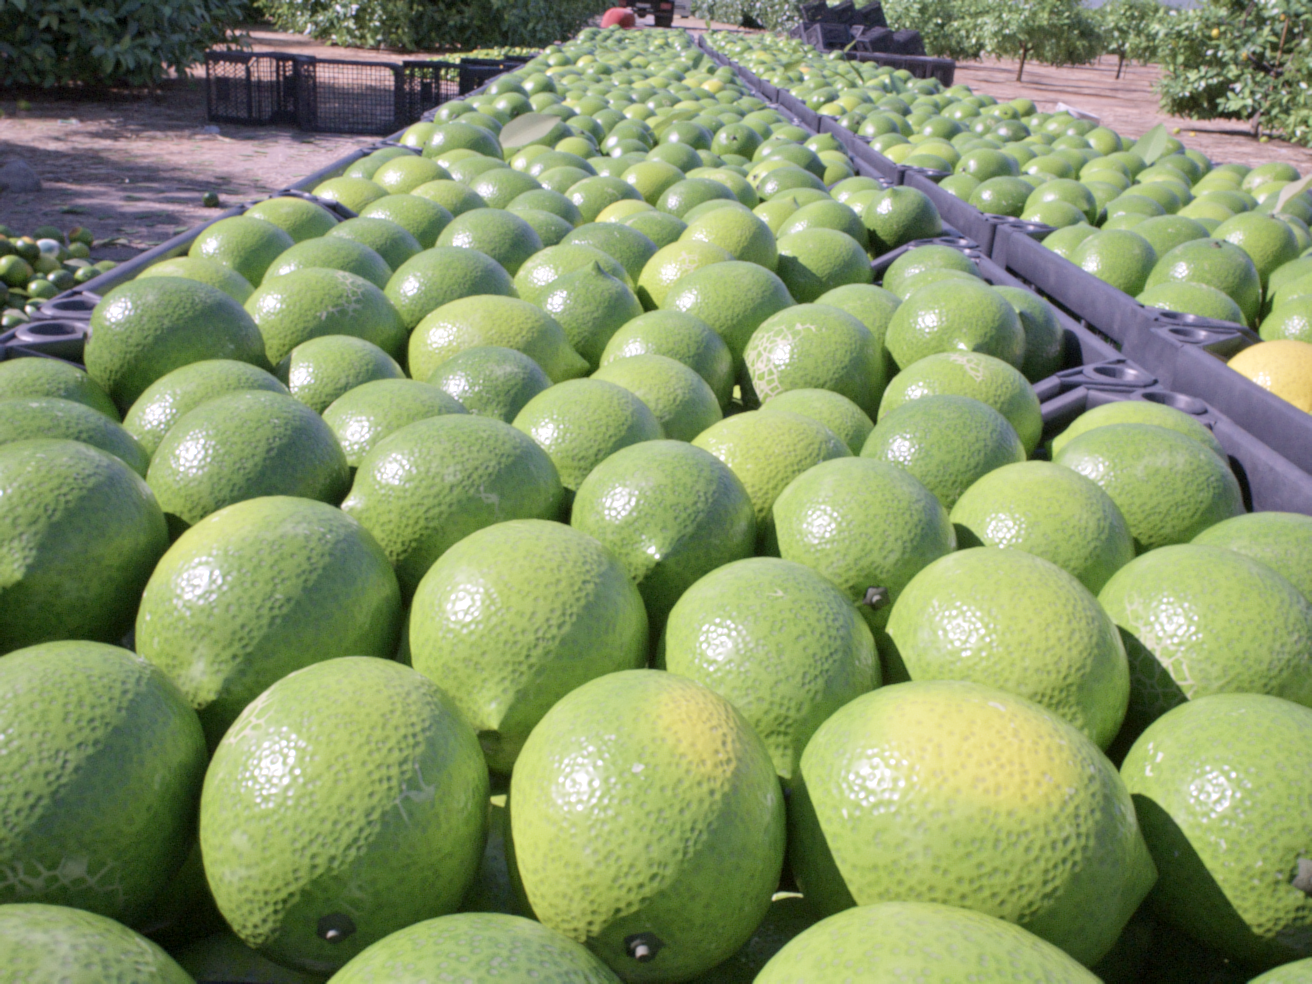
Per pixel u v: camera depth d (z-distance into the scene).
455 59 11.708
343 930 0.248
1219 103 11.593
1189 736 0.291
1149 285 0.866
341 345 0.521
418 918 0.255
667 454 0.392
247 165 5.249
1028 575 0.331
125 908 0.260
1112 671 0.320
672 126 1.545
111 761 0.256
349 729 0.257
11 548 0.320
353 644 0.325
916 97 2.608
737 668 0.314
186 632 0.311
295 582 0.318
